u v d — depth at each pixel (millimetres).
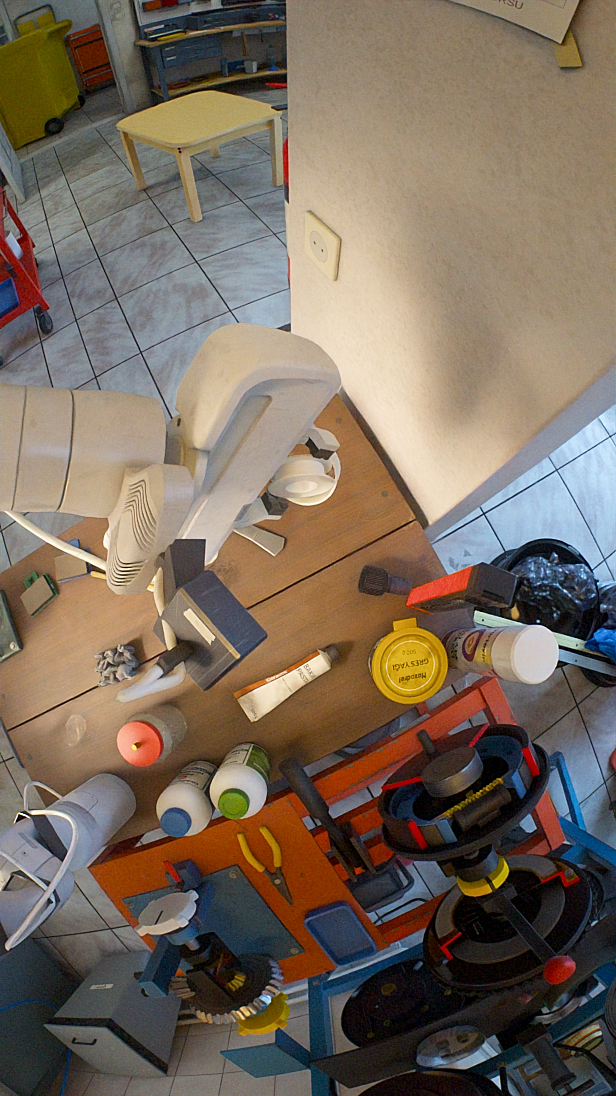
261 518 344
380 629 651
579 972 343
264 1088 509
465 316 347
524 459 493
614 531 1402
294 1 146
